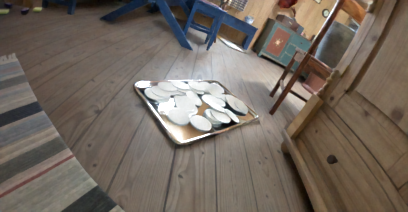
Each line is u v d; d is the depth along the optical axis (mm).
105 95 628
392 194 284
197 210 419
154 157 505
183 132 649
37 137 356
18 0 979
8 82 417
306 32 3265
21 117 365
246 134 813
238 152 683
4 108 346
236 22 2898
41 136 365
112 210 325
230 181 545
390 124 365
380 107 407
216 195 482
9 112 349
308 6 2977
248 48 3499
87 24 1175
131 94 703
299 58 1065
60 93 524
